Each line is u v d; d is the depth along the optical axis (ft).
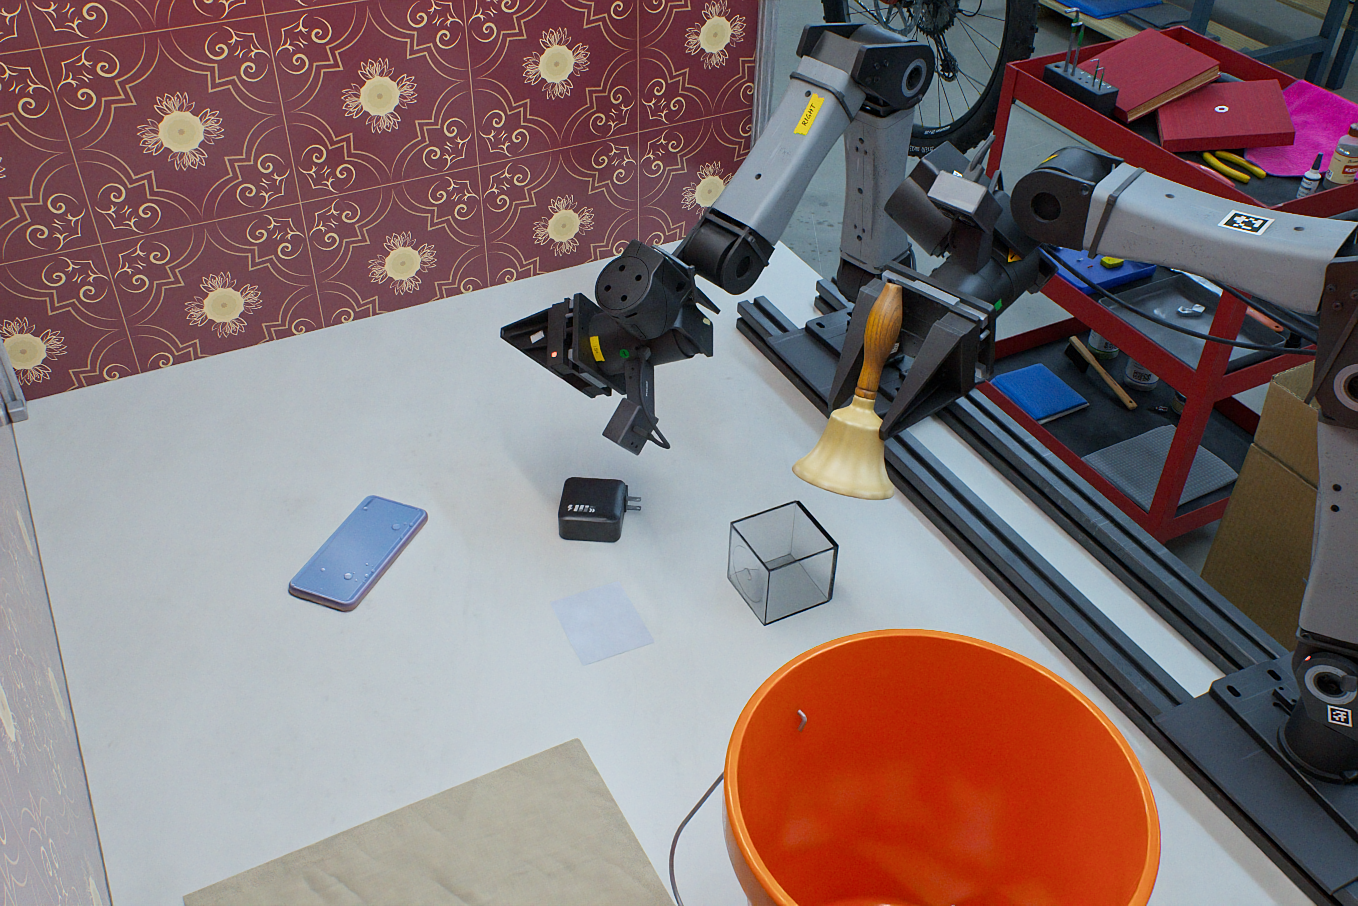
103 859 3.438
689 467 4.750
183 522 4.467
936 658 2.915
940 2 9.341
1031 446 4.673
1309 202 6.626
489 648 4.039
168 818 3.537
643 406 3.957
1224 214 2.987
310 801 3.587
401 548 4.351
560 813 3.567
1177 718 3.680
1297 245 2.843
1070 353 9.417
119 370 5.096
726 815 2.536
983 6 16.376
